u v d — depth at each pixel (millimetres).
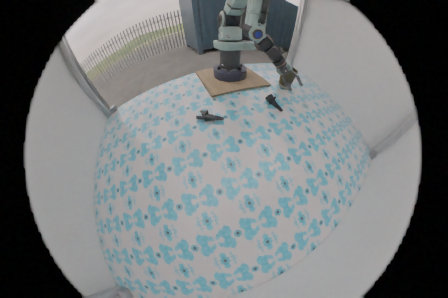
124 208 239
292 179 268
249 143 321
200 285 154
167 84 510
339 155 290
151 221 229
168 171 290
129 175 286
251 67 571
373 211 90
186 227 227
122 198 252
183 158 306
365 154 282
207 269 178
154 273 159
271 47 219
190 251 199
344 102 393
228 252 199
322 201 231
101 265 106
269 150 309
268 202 247
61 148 121
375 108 193
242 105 395
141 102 455
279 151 306
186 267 178
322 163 282
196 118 353
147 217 233
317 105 412
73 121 184
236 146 318
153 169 294
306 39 372
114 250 169
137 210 239
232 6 151
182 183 275
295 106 398
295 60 576
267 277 158
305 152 302
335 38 192
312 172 272
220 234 219
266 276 160
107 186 266
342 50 210
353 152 292
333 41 219
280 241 201
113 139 359
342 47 196
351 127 357
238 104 398
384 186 93
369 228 70
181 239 213
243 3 133
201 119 368
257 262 182
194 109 394
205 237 216
